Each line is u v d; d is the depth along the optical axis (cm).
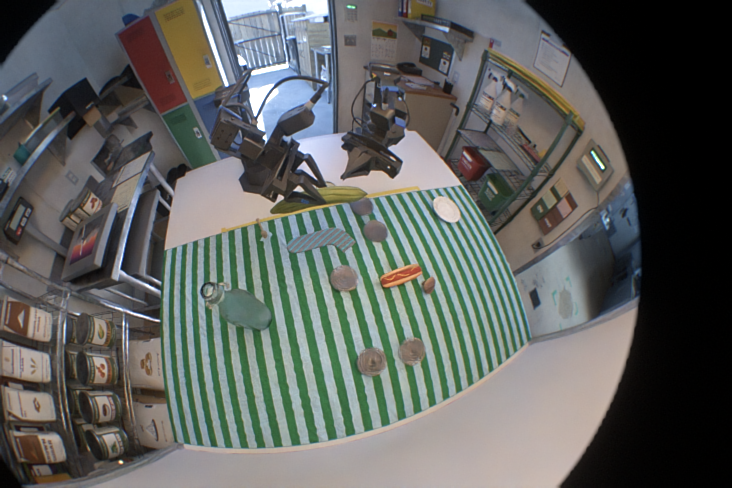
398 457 26.7
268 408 48.8
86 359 52.7
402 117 38.9
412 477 18.3
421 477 17.2
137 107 106.4
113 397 58.4
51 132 40.4
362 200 69.9
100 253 62.0
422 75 116.2
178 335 60.9
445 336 49.3
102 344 65.4
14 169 30.1
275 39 314.7
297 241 68.7
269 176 31.6
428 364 47.1
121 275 73.2
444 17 46.0
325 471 29.4
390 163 36.0
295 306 60.5
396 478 19.9
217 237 74.9
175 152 182.2
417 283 57.6
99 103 83.1
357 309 57.4
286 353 55.1
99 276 65.4
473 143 78.8
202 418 48.6
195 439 45.3
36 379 24.3
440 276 57.2
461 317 50.4
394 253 62.9
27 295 42.3
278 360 54.5
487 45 35.9
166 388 53.2
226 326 60.5
